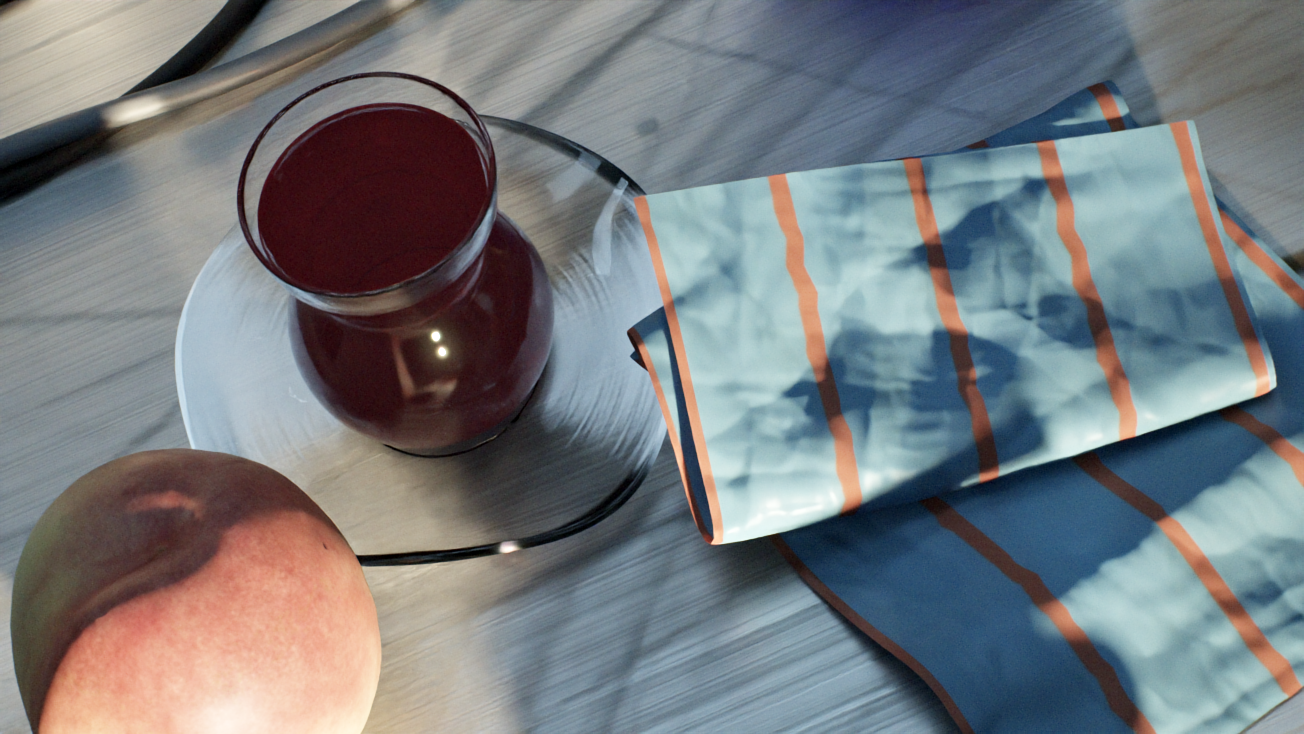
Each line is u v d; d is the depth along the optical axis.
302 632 0.713
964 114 0.823
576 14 0.854
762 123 0.830
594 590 0.778
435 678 0.773
